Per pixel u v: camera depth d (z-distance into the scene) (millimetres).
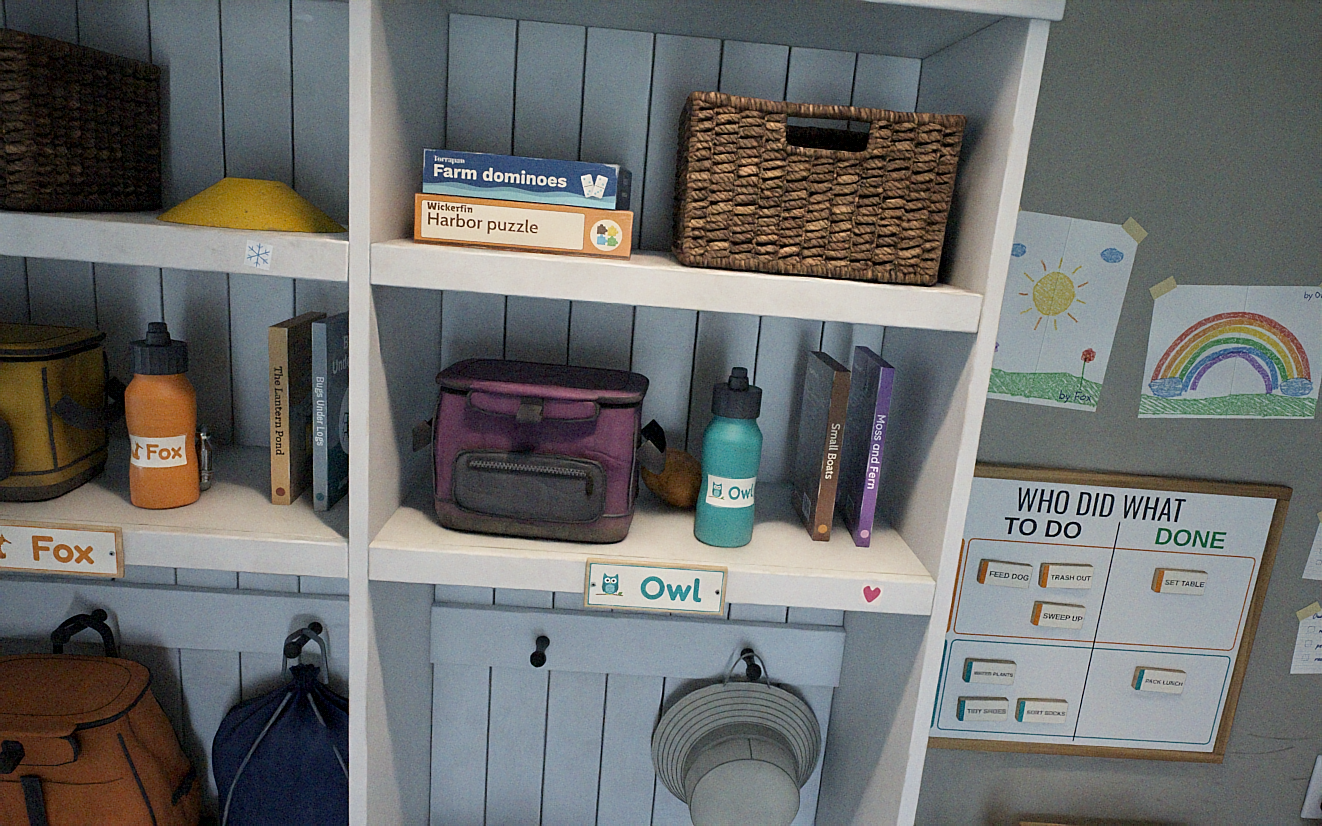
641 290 869
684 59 1124
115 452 1144
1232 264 1227
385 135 876
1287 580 1344
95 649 1285
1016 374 1252
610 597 938
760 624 1301
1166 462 1293
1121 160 1189
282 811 1250
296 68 1111
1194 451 1290
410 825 1240
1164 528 1299
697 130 864
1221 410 1276
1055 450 1282
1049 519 1290
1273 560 1313
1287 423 1285
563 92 1129
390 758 1091
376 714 1007
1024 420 1270
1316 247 1226
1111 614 1329
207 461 1025
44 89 857
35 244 839
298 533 936
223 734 1242
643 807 1379
